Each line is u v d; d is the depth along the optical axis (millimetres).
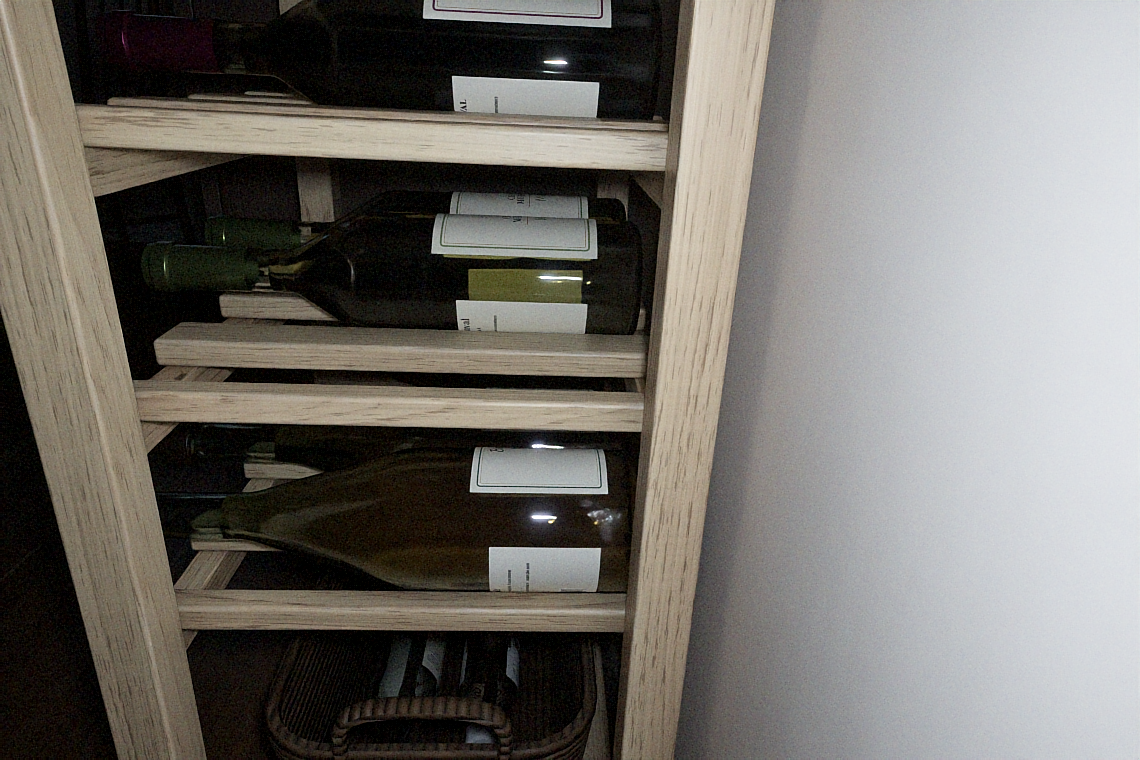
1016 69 154
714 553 391
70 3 2431
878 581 208
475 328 449
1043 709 142
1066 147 139
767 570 304
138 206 2685
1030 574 146
